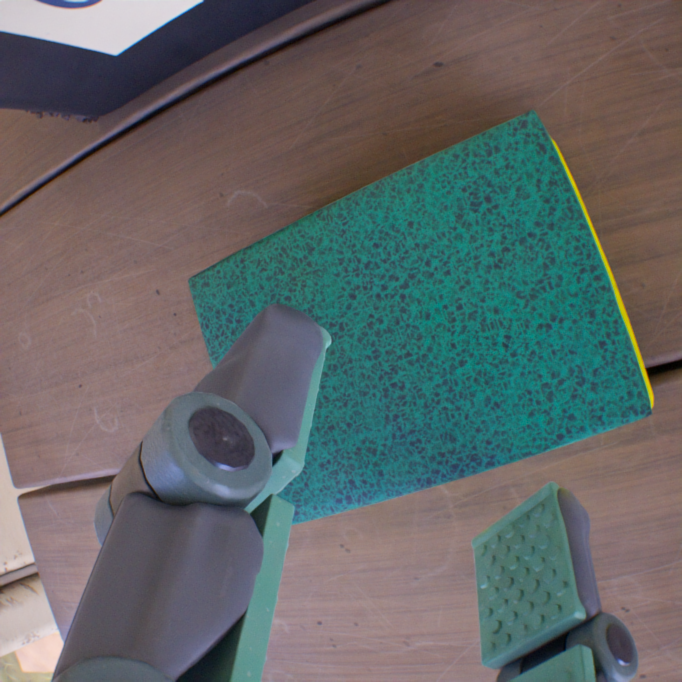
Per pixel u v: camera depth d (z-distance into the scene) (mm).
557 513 127
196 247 215
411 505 189
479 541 143
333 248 157
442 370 147
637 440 158
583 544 123
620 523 161
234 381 99
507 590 126
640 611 159
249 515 79
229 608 68
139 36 172
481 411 143
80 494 254
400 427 152
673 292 150
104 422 243
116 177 229
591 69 152
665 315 152
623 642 108
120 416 238
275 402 95
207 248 213
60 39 156
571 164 159
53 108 200
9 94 176
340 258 157
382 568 195
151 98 219
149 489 81
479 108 168
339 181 189
